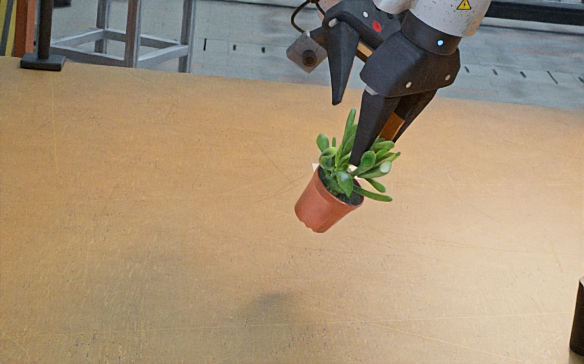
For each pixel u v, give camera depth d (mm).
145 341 1564
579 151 2418
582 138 2495
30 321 1583
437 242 1941
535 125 2545
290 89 2611
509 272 1863
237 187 2073
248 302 1690
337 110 2510
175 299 1677
